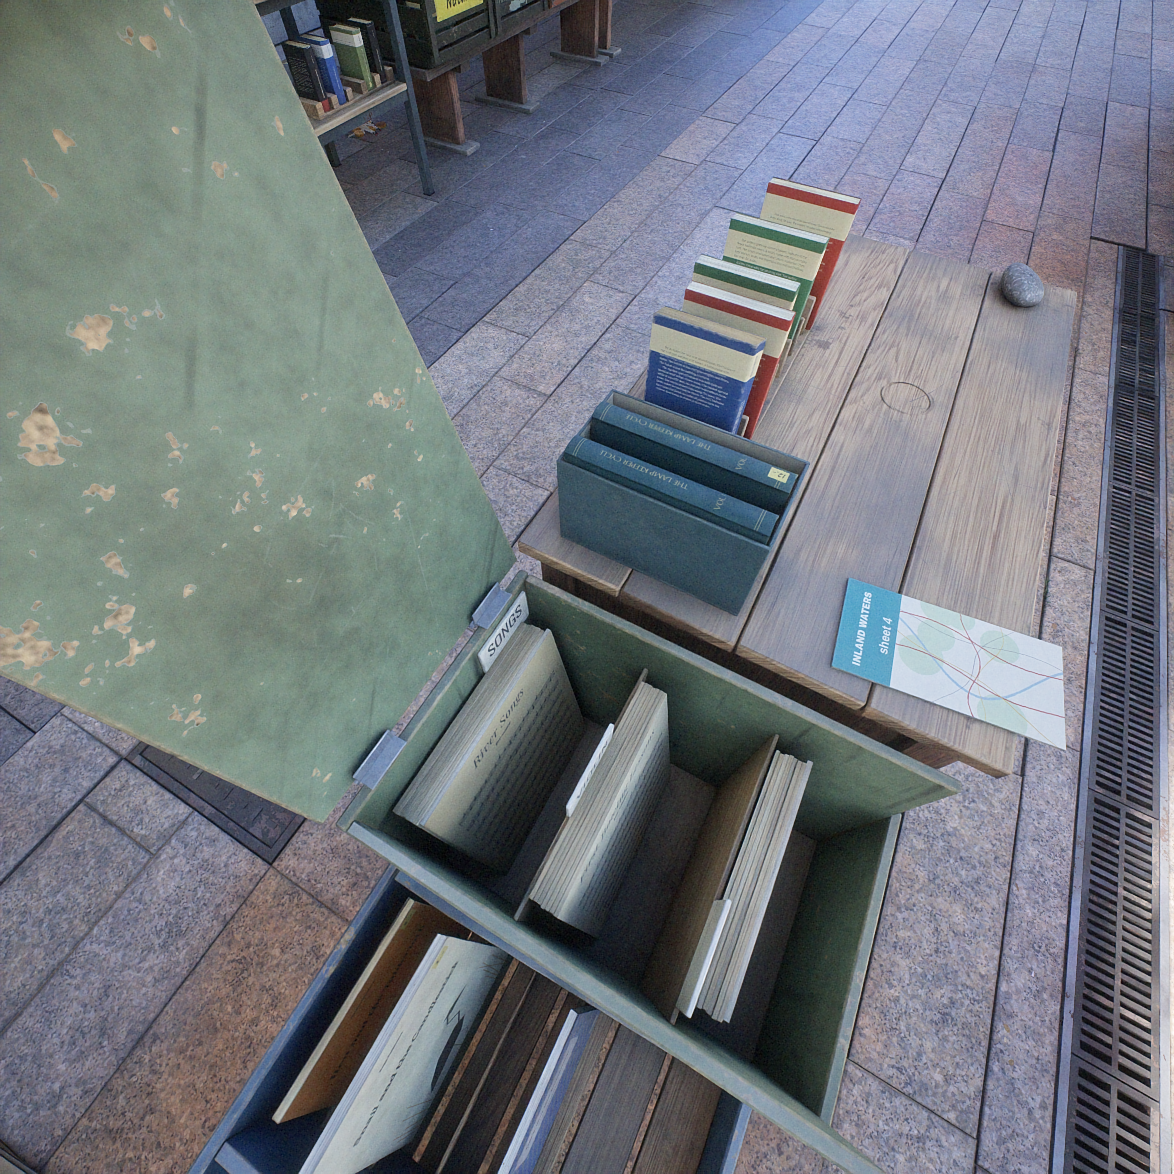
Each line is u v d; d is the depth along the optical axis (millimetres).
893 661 519
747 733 605
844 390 721
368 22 2010
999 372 744
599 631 591
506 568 576
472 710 567
